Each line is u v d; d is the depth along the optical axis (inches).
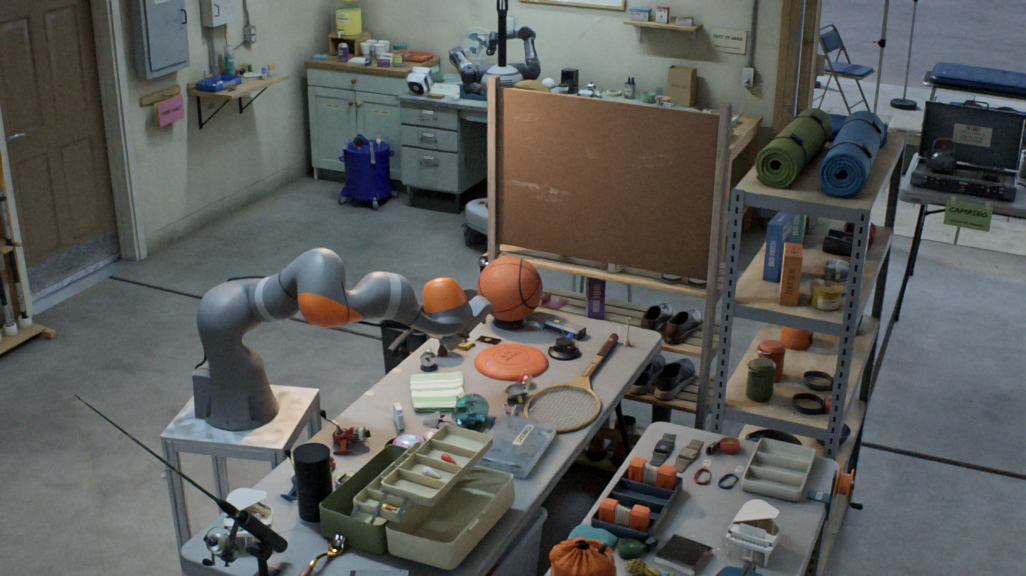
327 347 222.03
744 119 269.85
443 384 147.73
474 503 121.94
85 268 252.26
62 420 194.53
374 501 116.00
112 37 240.64
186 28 257.06
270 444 135.24
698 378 176.91
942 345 224.47
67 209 243.88
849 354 128.48
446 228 282.25
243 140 290.76
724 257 266.48
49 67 231.49
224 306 132.70
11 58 221.59
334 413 198.64
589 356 156.13
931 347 223.64
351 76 298.76
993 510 171.30
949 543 163.73
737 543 113.60
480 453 117.41
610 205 161.66
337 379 210.09
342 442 133.48
